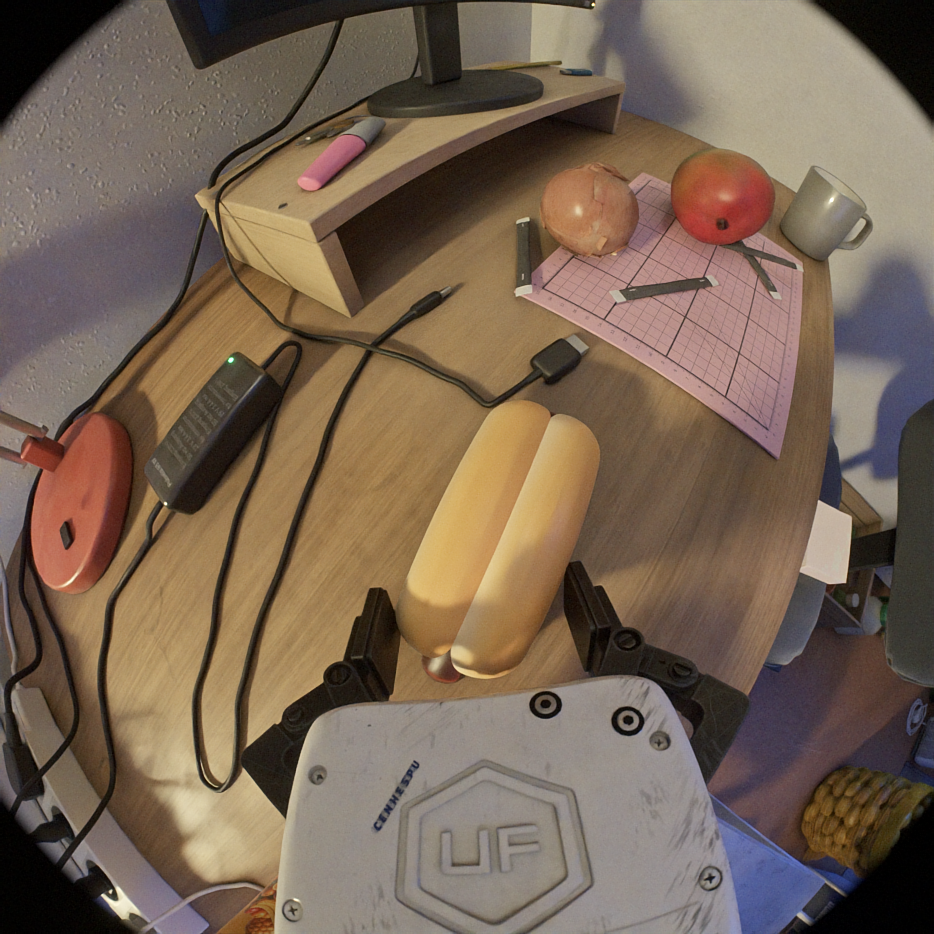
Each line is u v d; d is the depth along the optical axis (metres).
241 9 0.064
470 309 0.233
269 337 0.238
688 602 0.161
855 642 0.680
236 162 0.252
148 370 0.241
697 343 0.214
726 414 0.194
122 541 0.186
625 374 0.210
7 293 0.123
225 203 0.188
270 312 0.234
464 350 0.221
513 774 0.059
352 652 0.111
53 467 0.180
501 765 0.061
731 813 0.324
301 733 0.089
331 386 0.217
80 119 0.093
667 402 0.202
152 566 0.180
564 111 0.365
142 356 0.249
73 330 0.206
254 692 0.153
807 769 0.553
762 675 0.708
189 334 0.250
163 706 0.146
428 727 0.073
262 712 0.149
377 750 0.067
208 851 0.107
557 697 0.076
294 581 0.176
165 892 0.077
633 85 0.374
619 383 0.208
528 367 0.214
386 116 0.219
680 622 0.157
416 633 0.130
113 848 0.079
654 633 0.157
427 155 0.186
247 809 0.125
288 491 0.194
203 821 0.117
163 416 0.221
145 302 0.266
